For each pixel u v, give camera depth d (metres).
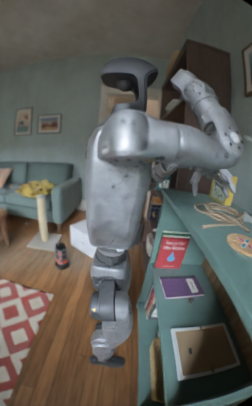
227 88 0.578
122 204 0.308
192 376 0.247
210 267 0.729
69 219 2.340
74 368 0.530
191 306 0.546
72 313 0.904
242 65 0.459
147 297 0.933
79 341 0.707
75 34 1.324
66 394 0.368
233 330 0.395
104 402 0.352
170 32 1.157
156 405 0.298
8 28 0.891
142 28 1.175
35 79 2.074
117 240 0.360
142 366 0.523
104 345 0.446
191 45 0.518
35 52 1.627
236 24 0.343
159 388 0.389
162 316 0.508
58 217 1.836
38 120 2.310
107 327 0.389
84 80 2.068
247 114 0.525
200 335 0.393
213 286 0.652
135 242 1.838
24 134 2.402
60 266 1.316
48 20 0.959
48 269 1.291
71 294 1.069
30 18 0.843
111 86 0.347
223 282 0.191
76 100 2.190
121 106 0.310
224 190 0.445
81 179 2.612
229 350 0.302
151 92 2.047
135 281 1.279
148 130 0.210
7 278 1.066
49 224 2.112
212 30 0.595
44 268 1.293
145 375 0.471
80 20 1.047
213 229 0.346
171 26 1.041
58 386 0.404
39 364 0.502
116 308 0.348
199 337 0.385
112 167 0.282
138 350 0.626
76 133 2.371
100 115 2.237
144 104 0.299
